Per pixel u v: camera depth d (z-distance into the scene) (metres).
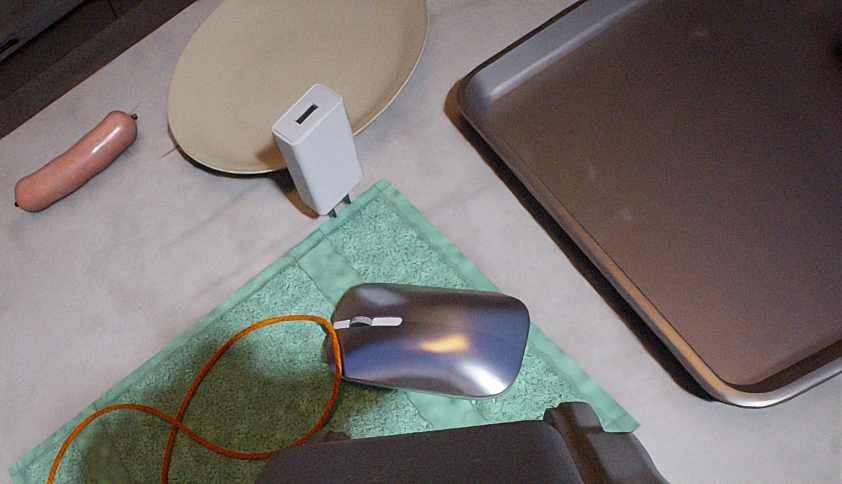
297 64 0.399
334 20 0.401
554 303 0.297
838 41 0.290
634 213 0.296
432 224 0.328
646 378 0.272
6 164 0.482
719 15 0.315
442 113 0.356
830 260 0.261
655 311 0.262
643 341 0.277
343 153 0.308
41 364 0.399
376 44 0.379
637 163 0.304
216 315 0.358
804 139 0.281
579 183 0.311
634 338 0.279
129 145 0.432
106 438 0.356
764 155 0.284
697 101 0.304
